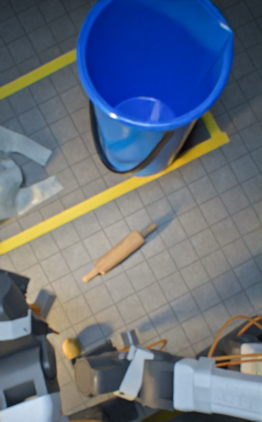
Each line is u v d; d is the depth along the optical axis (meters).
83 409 0.725
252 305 0.735
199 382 0.373
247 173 0.748
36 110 0.755
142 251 0.741
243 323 0.728
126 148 0.603
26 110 0.755
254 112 0.753
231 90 0.756
